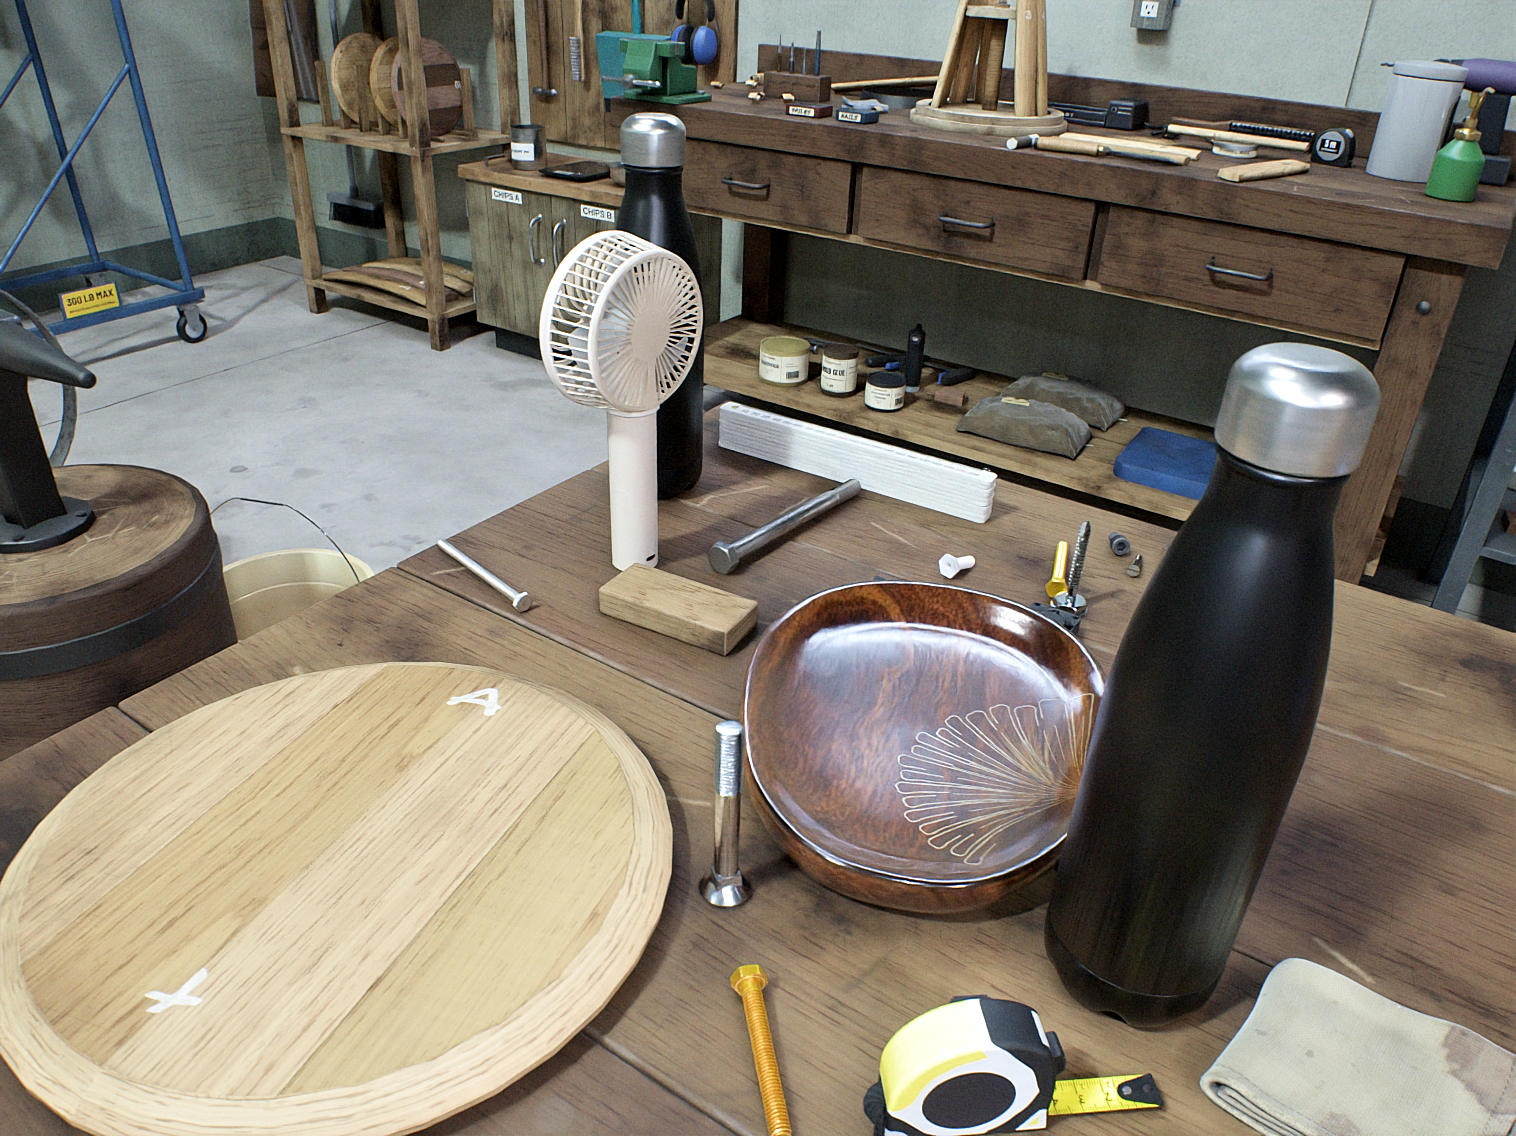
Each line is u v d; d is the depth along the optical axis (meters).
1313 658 0.330
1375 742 0.579
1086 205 1.946
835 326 3.057
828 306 3.044
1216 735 0.338
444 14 3.400
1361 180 1.892
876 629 0.627
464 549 0.722
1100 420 2.438
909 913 0.464
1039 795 0.507
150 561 1.117
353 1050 0.370
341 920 0.419
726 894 0.462
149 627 1.122
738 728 0.426
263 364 3.278
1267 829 0.361
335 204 3.985
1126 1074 0.398
